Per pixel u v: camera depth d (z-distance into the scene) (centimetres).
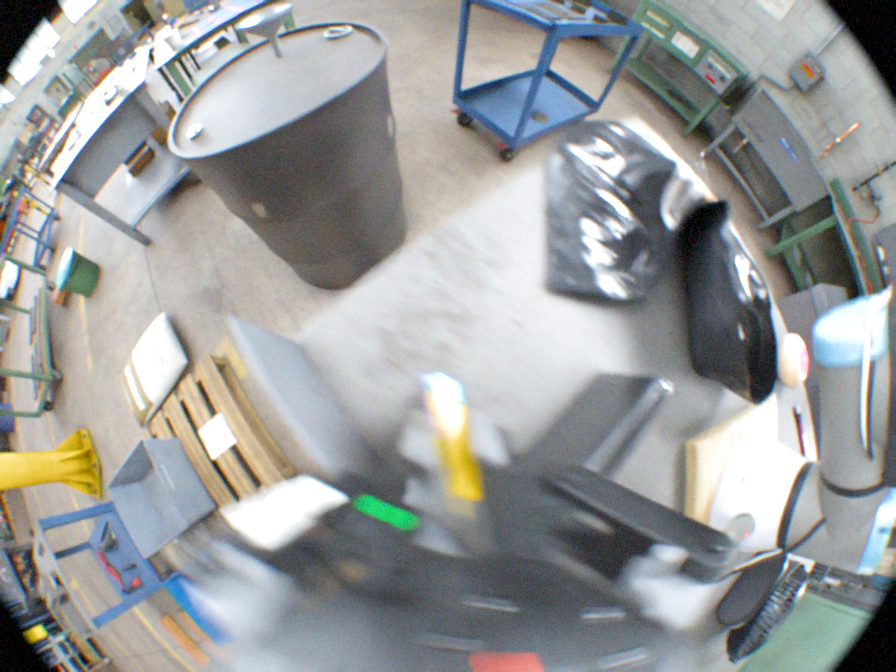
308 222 71.7
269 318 121.5
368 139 59.3
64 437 96.3
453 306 22.1
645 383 15.7
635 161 23.5
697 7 65.7
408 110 144.0
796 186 88.2
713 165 157.2
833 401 7.1
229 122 41.5
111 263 122.2
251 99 42.7
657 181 21.5
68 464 74.2
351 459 15.4
